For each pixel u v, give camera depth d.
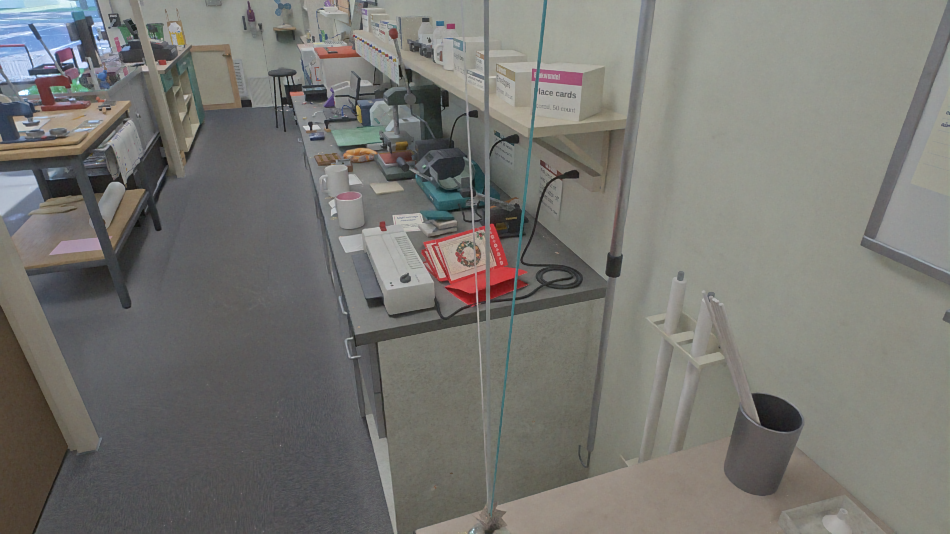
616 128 1.200
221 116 7.206
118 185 3.586
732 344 0.679
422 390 1.340
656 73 1.107
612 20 1.220
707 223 1.035
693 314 1.115
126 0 6.756
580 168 1.405
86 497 1.907
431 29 2.191
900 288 0.715
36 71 4.418
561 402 1.521
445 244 1.411
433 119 2.188
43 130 2.624
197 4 7.007
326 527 1.797
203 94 6.810
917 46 0.652
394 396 1.320
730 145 0.951
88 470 2.012
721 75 0.946
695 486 0.842
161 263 3.479
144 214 3.943
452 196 1.839
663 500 0.820
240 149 5.800
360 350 1.522
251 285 3.221
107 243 2.821
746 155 0.922
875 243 0.721
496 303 1.318
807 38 0.784
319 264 3.452
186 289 3.184
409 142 2.181
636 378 1.357
